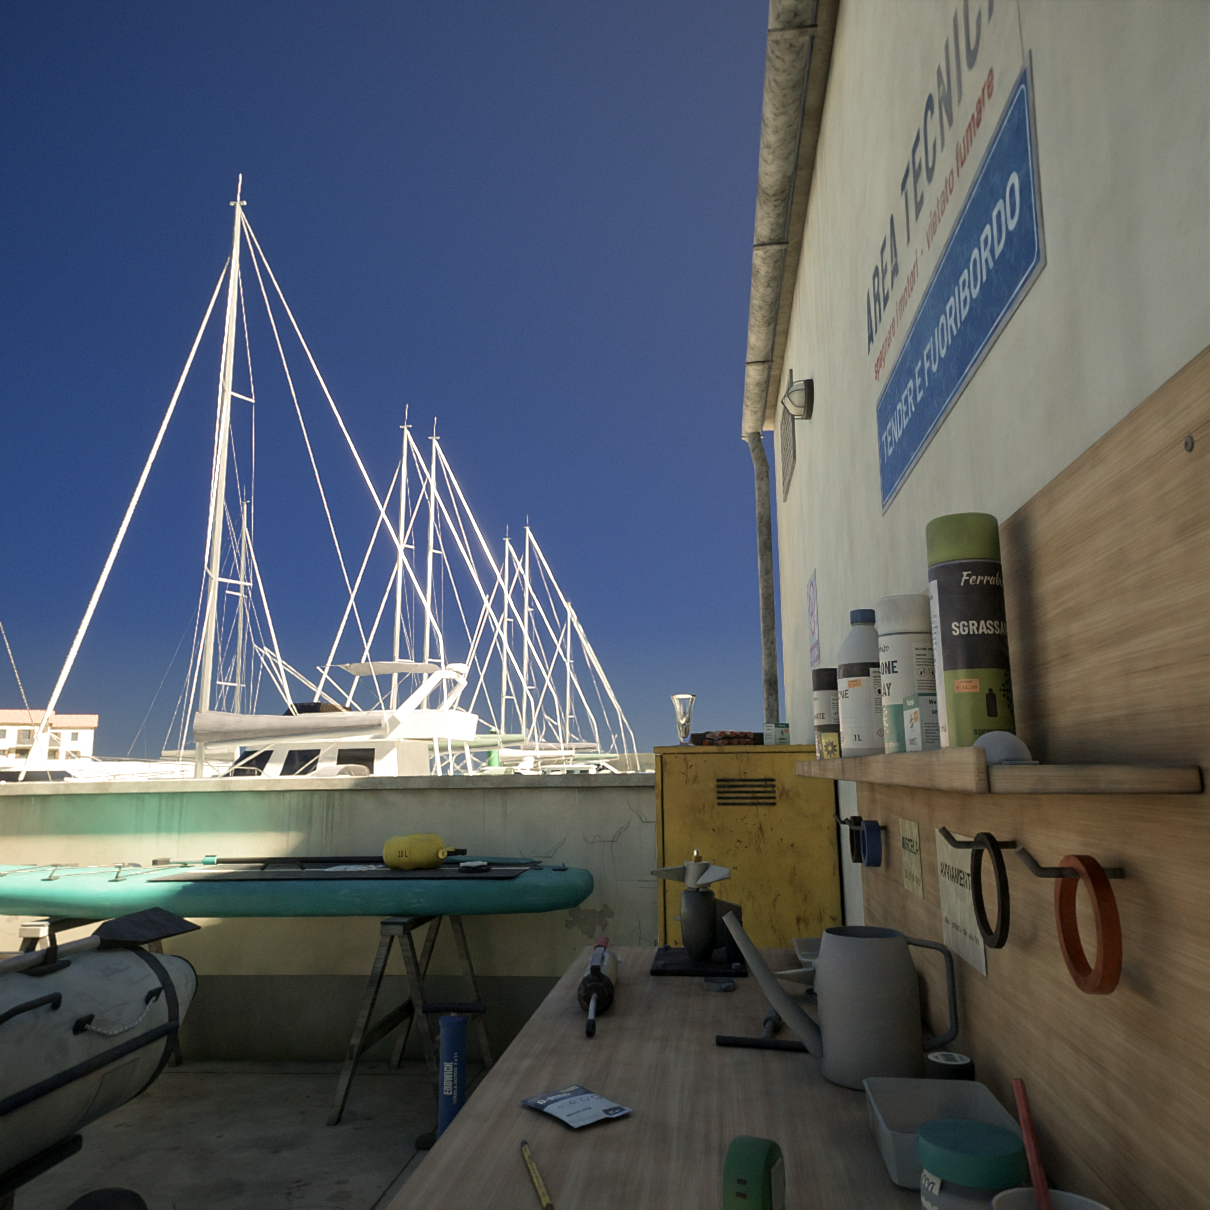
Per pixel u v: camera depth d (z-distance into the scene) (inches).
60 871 169.84
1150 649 25.89
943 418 51.87
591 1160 37.95
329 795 183.09
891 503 67.90
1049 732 33.88
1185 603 23.93
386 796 181.77
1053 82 35.09
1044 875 28.35
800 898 102.76
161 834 185.68
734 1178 31.47
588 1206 34.06
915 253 58.18
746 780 105.31
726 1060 50.48
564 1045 53.47
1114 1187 30.09
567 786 176.58
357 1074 166.18
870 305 74.50
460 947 170.90
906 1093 41.20
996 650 35.02
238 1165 129.50
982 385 44.63
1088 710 30.28
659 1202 34.31
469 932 175.78
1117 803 28.38
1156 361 27.47
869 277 74.67
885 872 69.25
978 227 44.48
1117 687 28.06
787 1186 35.53
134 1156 133.74
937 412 53.16
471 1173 36.94
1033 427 37.80
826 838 103.46
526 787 179.03
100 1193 84.34
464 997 173.88
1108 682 28.68
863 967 46.54
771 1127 41.21
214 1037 177.98
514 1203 34.38
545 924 174.43
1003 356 41.39
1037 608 34.67
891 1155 35.51
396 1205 34.42
